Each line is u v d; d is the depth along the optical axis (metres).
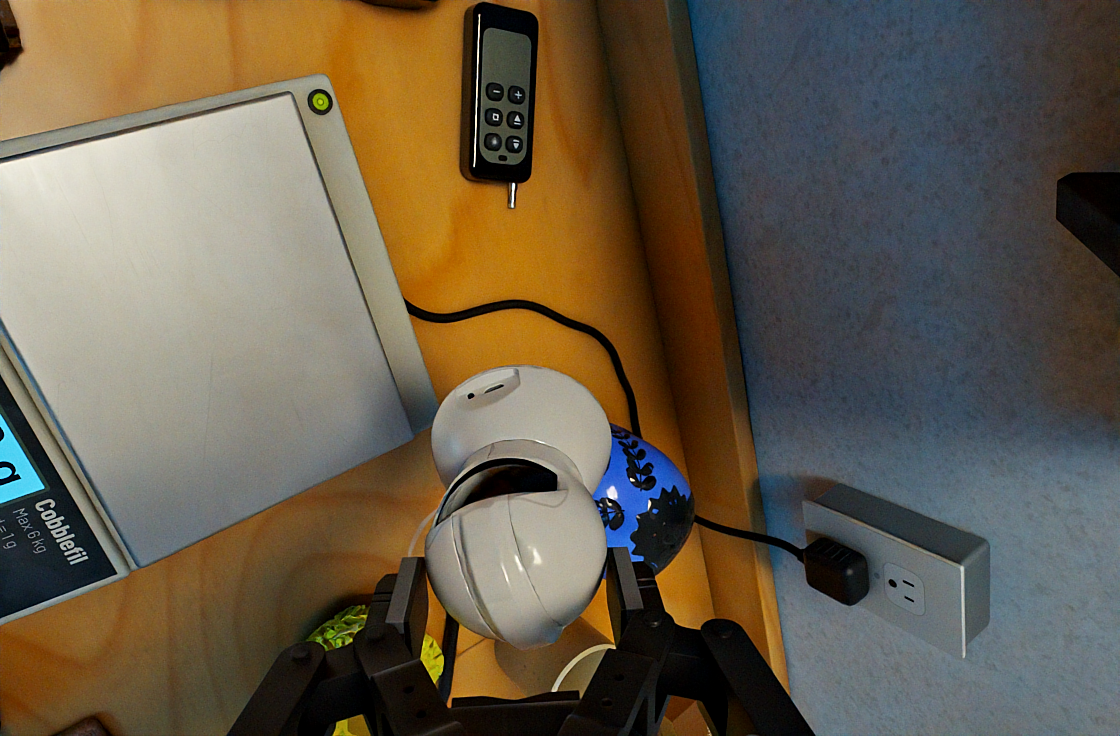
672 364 0.602
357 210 0.404
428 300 0.484
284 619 0.478
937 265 0.399
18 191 0.310
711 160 0.505
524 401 0.269
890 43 0.370
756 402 0.570
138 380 0.350
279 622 0.477
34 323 0.323
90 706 0.426
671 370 0.606
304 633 0.488
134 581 0.424
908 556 0.452
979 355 0.400
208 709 0.464
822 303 0.476
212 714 0.466
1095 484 0.376
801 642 0.652
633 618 0.208
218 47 0.389
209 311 0.360
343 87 0.427
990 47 0.333
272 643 0.478
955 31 0.343
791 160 0.450
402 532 0.511
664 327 0.590
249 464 0.386
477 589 0.218
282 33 0.404
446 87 0.460
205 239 0.352
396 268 0.468
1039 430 0.389
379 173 0.449
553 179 0.515
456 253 0.488
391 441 0.427
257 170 0.358
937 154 0.374
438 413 0.287
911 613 0.470
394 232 0.462
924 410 0.444
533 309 0.523
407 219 0.465
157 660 0.441
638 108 0.510
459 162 0.475
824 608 0.604
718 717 0.199
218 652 0.460
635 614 0.210
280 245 0.371
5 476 0.344
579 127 0.517
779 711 0.174
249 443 0.384
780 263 0.491
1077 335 0.353
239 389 0.375
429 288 0.483
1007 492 0.420
